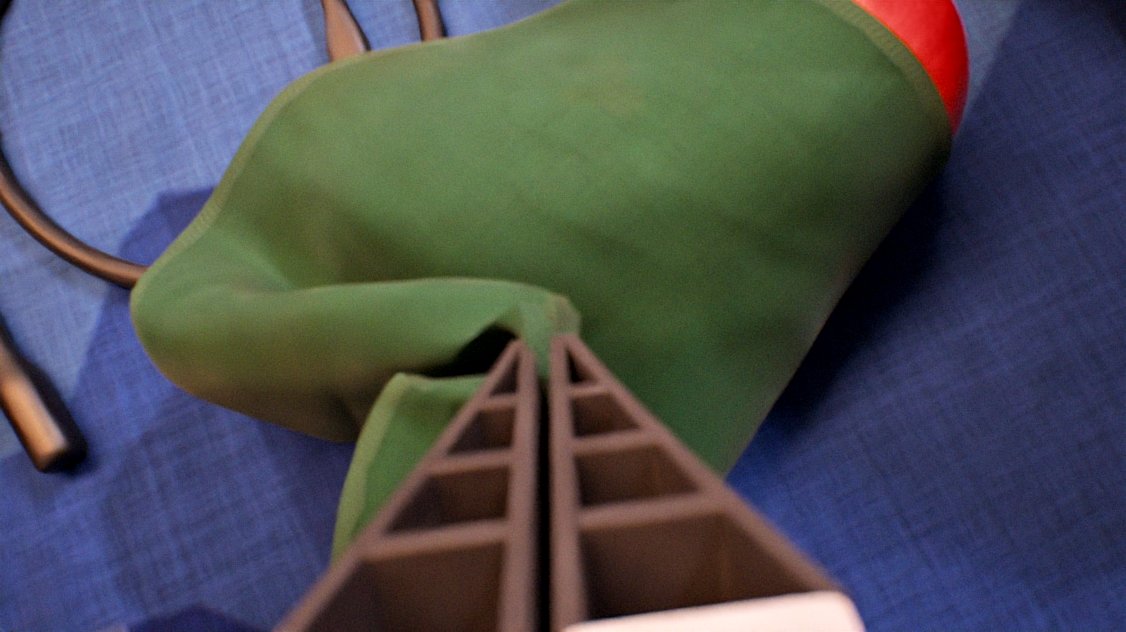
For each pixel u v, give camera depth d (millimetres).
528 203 160
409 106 170
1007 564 213
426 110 169
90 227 241
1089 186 232
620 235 162
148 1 255
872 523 217
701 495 82
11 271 240
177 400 231
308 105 178
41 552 224
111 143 246
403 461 145
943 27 171
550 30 196
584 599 73
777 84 161
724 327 174
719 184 161
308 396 166
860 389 223
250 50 250
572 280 164
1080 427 219
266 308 154
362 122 170
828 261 176
